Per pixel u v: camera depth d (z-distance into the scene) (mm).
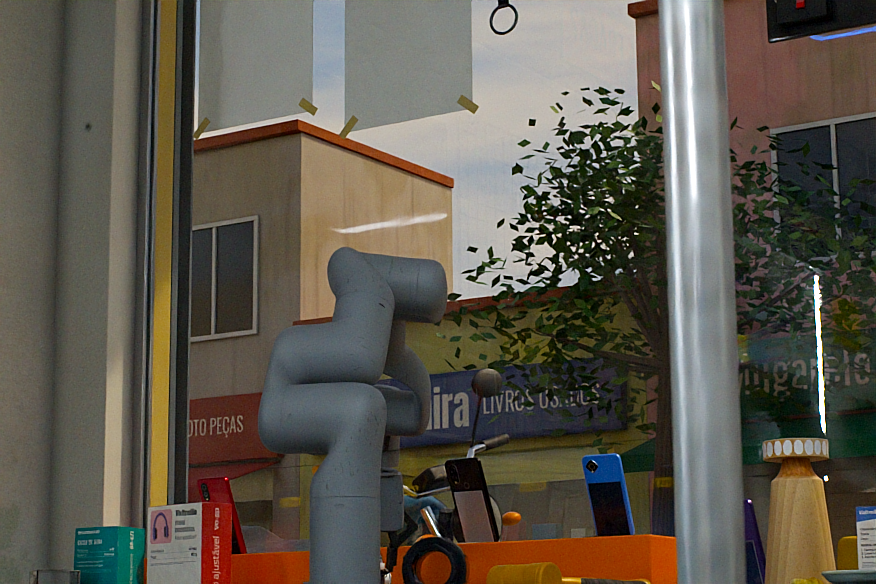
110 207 3987
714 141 736
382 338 2651
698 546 707
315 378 2633
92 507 3880
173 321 4115
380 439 2565
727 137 743
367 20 3811
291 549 5624
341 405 2544
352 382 2583
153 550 3445
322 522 2523
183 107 4266
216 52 4019
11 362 3901
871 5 3166
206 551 3355
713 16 747
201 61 4038
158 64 4130
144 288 4011
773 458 2843
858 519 2981
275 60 3926
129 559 3541
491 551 3269
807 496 2809
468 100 3645
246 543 5836
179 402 4135
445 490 5253
